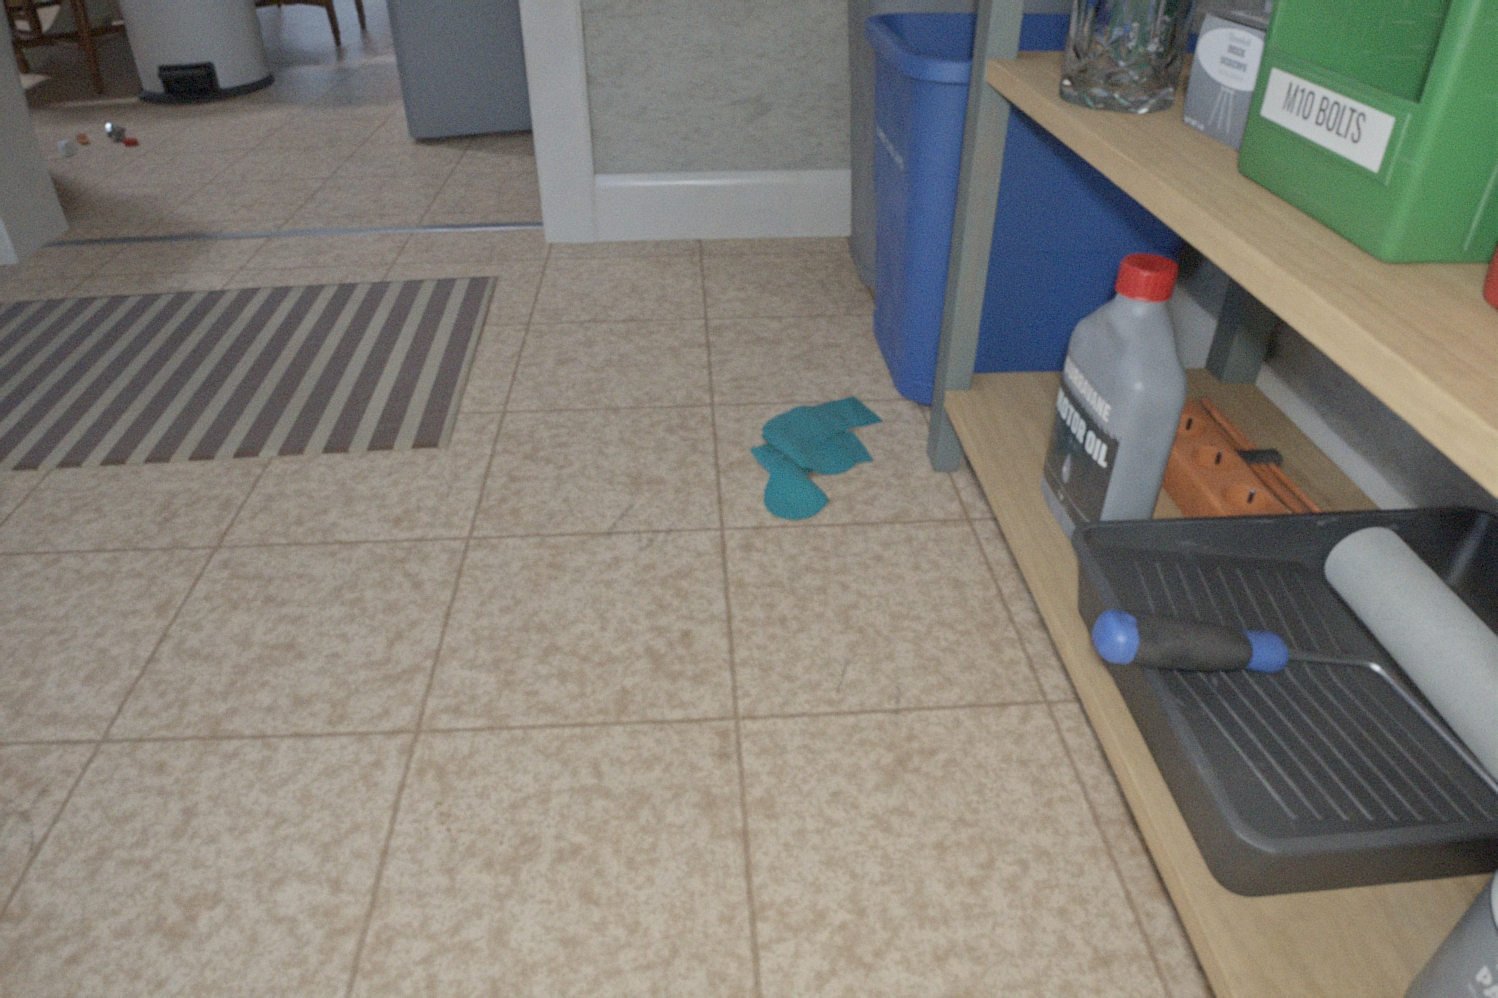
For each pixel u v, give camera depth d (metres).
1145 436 0.692
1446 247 0.422
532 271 1.525
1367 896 0.517
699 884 0.641
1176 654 0.559
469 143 2.159
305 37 3.387
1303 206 0.481
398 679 0.795
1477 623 0.610
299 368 1.246
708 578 0.903
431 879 0.642
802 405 1.160
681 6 1.449
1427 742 0.567
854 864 0.653
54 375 1.236
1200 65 0.607
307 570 0.912
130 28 2.512
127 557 0.927
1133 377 0.675
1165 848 0.547
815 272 1.519
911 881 0.642
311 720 0.757
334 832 0.672
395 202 1.817
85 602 0.872
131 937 0.602
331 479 1.040
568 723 0.757
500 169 1.988
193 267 1.555
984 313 1.083
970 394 0.987
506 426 1.131
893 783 0.709
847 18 1.472
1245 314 0.963
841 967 0.592
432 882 0.640
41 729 0.745
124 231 1.707
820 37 1.486
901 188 1.051
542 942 0.606
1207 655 0.563
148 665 0.806
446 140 2.183
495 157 2.062
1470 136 0.393
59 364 1.262
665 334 1.334
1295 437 0.919
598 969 0.591
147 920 0.612
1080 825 0.677
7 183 1.559
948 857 0.657
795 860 0.656
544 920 0.618
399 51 2.041
